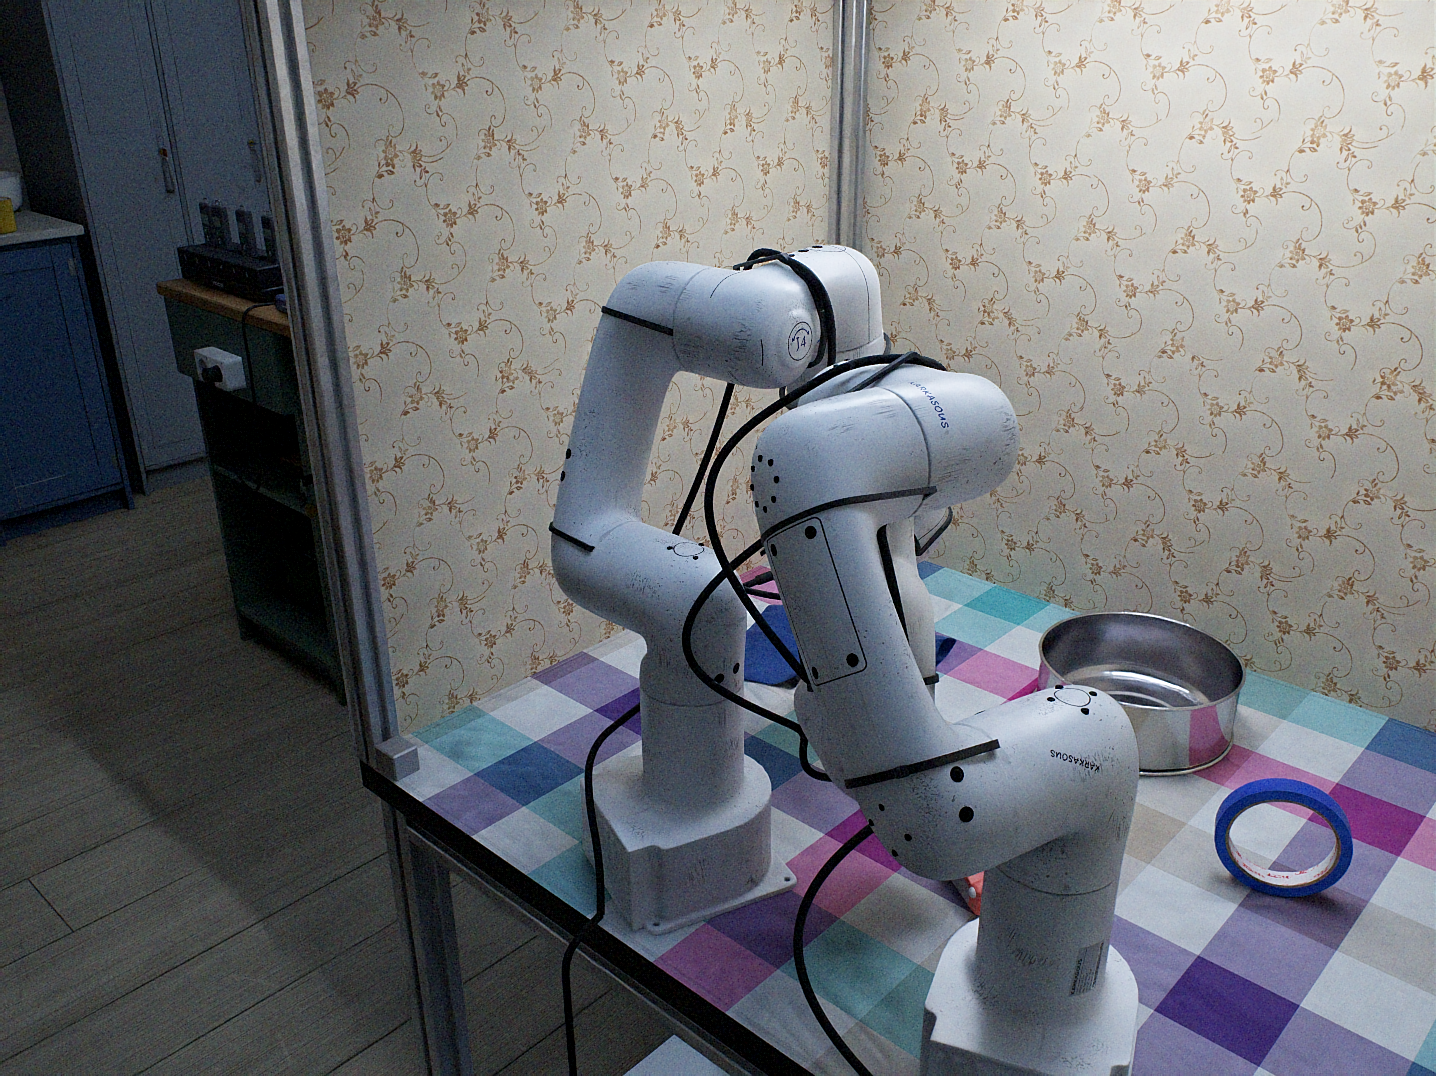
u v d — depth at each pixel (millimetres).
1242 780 1116
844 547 659
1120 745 698
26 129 3836
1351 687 1227
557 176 1148
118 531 3829
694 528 1429
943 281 1407
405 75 1007
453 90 1043
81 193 3696
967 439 715
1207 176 1172
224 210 2731
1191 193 1187
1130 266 1251
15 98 3821
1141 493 1319
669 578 886
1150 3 1160
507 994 2050
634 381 942
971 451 717
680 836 930
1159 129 1189
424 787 1118
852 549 659
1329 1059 827
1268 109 1118
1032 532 1428
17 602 3388
